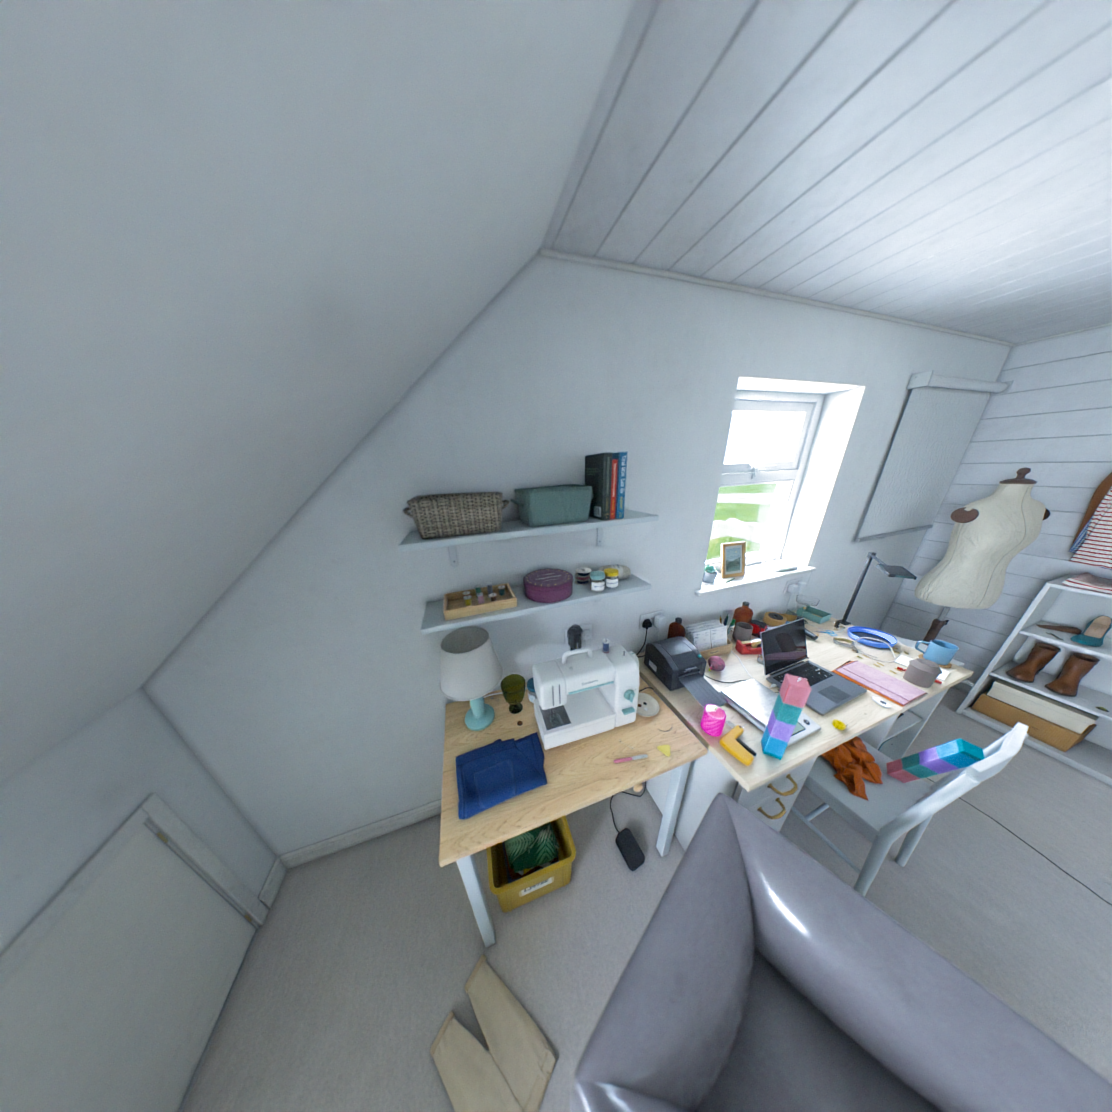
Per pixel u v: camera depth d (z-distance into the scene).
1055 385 1.478
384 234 0.333
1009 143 0.528
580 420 0.968
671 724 1.037
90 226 0.162
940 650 1.233
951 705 1.850
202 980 0.863
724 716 0.969
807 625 1.613
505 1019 0.857
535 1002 0.895
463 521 0.786
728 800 0.814
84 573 0.352
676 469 1.159
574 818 1.376
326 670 0.999
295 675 0.971
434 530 0.777
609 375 0.945
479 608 0.906
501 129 0.349
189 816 0.909
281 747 1.048
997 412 1.661
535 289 0.798
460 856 0.715
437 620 0.888
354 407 0.608
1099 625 1.428
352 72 0.201
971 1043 0.466
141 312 0.210
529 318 0.818
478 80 0.278
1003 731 1.639
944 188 0.623
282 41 0.165
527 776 0.864
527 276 0.782
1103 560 1.346
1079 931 0.943
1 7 0.103
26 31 0.110
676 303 0.929
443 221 0.394
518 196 0.492
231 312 0.263
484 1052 0.808
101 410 0.237
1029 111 0.474
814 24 0.374
